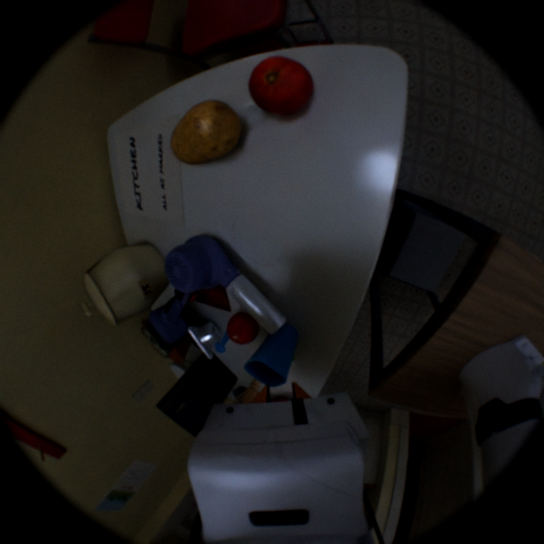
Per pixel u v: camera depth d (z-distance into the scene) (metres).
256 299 0.258
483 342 0.182
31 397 0.197
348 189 0.188
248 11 0.190
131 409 0.560
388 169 0.159
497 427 0.092
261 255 0.281
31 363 0.222
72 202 0.305
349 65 0.118
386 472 0.939
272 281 0.296
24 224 0.201
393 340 1.134
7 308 0.174
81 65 0.156
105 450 0.402
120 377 0.518
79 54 0.131
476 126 0.411
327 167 0.186
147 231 0.390
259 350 0.269
